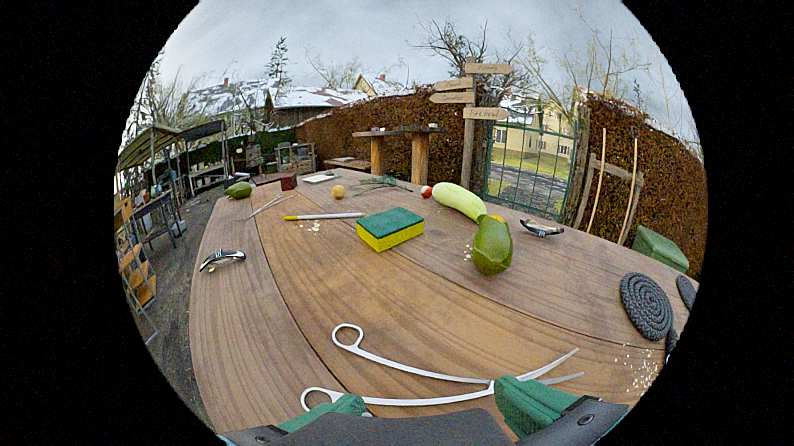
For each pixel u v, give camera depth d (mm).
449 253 287
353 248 291
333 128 4129
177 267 748
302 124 5617
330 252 276
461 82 1675
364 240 316
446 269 251
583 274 207
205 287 141
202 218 1840
